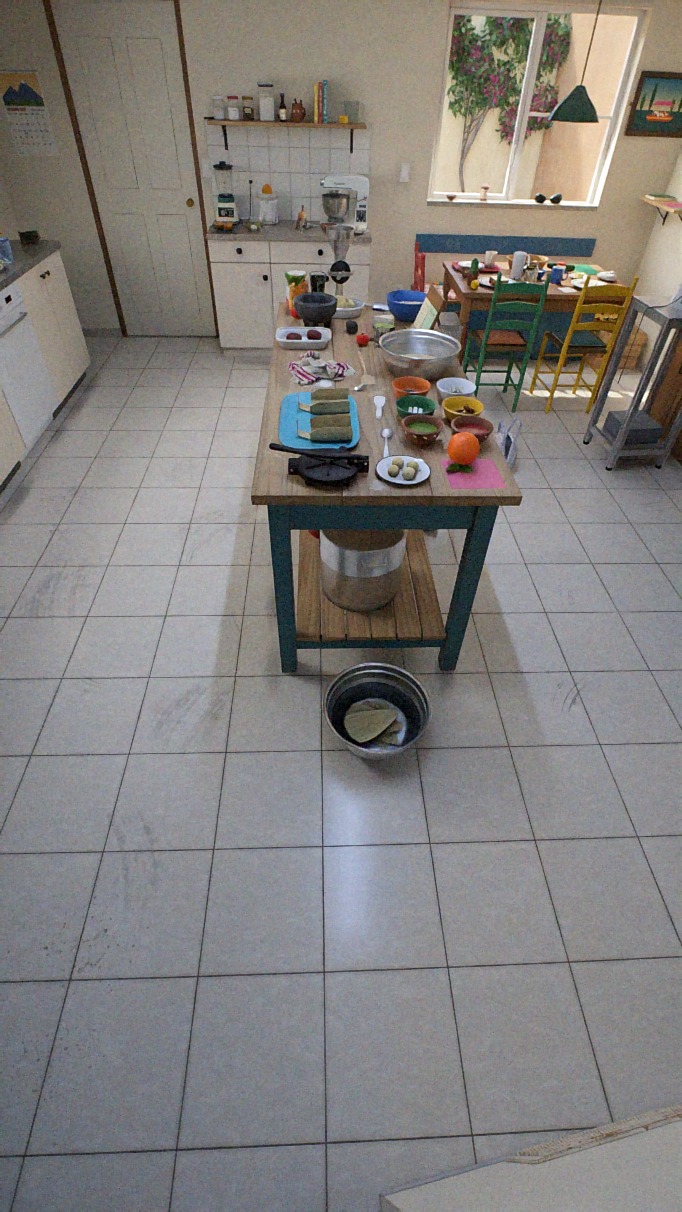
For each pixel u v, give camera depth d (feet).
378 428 6.207
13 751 6.501
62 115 12.552
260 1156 4.140
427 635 7.104
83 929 5.198
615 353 10.823
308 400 6.643
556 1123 4.313
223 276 13.569
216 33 11.715
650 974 5.053
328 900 5.442
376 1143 4.209
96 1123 4.243
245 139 12.989
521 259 12.266
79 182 13.447
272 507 5.538
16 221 13.916
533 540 9.656
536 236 14.636
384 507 5.673
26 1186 3.986
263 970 5.006
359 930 5.259
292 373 7.139
